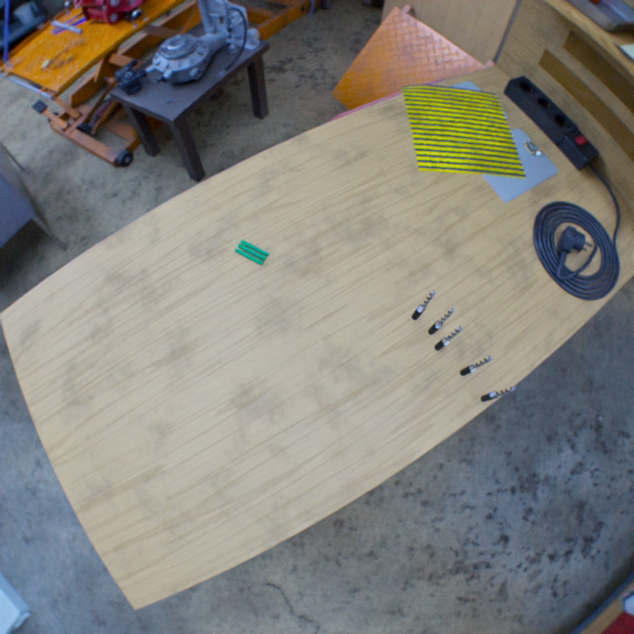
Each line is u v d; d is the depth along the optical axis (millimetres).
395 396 555
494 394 511
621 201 655
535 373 1406
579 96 609
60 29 1258
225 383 559
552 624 1117
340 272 604
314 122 1712
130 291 596
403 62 1504
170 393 555
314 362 568
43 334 577
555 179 661
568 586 1163
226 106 1746
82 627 1116
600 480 1282
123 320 583
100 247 617
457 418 546
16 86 1897
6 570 1160
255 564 1227
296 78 1800
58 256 1536
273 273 603
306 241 617
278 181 648
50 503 1260
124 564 483
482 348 573
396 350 572
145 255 612
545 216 630
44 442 530
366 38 1908
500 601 1166
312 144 670
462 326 582
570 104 643
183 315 585
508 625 1133
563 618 1121
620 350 1427
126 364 565
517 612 1147
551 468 1305
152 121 1649
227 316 585
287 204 635
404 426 543
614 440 1324
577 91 606
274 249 614
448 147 671
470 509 1275
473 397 553
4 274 1518
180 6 2048
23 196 1191
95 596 1163
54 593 1151
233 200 638
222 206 635
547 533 1235
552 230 623
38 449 1316
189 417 546
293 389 557
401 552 1238
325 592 1199
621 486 1269
